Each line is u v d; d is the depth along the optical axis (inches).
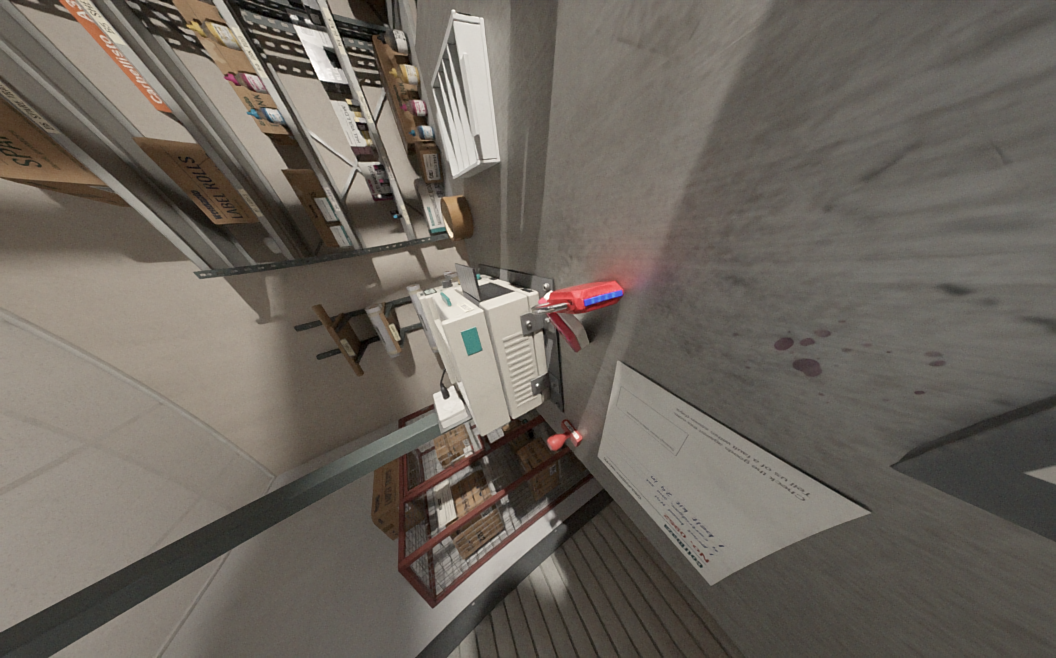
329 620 50.55
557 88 7.94
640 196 6.63
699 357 6.75
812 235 4.44
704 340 6.47
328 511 69.29
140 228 55.09
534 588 46.20
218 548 18.84
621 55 6.09
